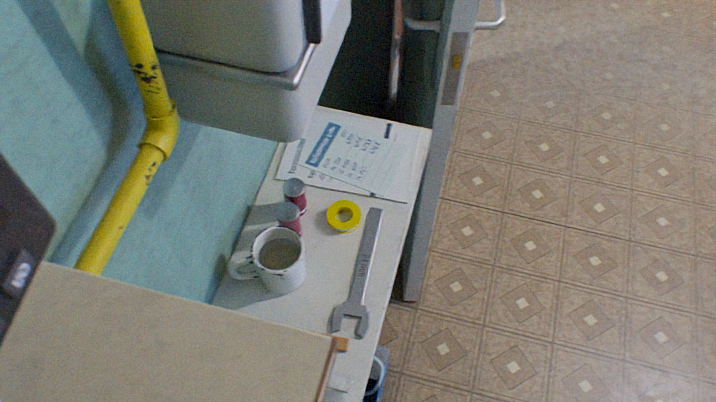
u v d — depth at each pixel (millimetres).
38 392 285
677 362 1764
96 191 528
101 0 475
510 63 2376
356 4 1376
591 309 1848
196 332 300
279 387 286
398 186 974
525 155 2147
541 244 1964
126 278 616
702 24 2488
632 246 1960
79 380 288
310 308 871
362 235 932
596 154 2149
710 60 2384
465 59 1011
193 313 305
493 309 1848
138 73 472
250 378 288
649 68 2362
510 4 2551
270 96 538
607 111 2250
